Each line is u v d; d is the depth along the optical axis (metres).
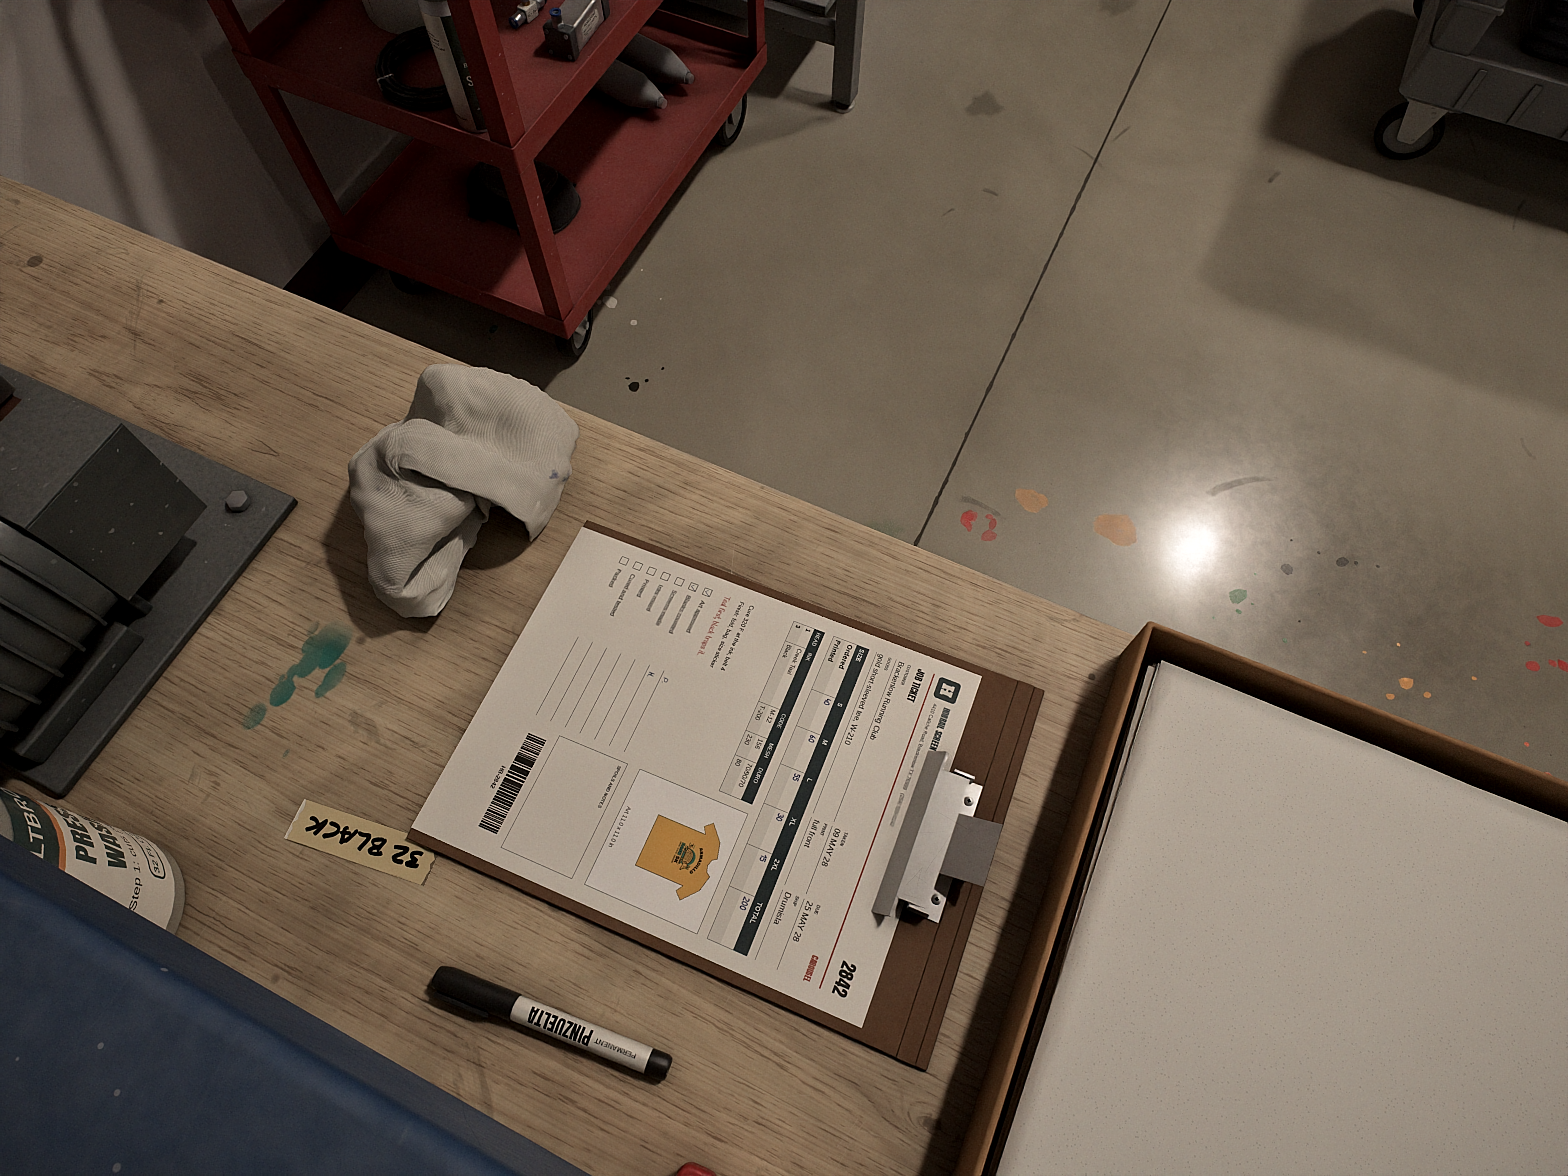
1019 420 1.783
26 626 0.522
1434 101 1.882
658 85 1.942
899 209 2.011
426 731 0.598
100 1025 0.106
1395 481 1.724
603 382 1.823
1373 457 1.746
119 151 1.423
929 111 2.138
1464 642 1.591
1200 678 0.577
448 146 1.374
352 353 0.724
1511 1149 0.471
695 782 0.580
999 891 0.556
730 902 0.550
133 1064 0.104
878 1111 0.508
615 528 0.659
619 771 0.583
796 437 1.768
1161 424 1.778
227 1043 0.105
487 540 0.655
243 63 1.422
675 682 0.607
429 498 0.589
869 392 1.811
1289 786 0.549
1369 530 1.682
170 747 0.594
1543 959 0.508
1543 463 1.740
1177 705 0.570
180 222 1.560
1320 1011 0.498
